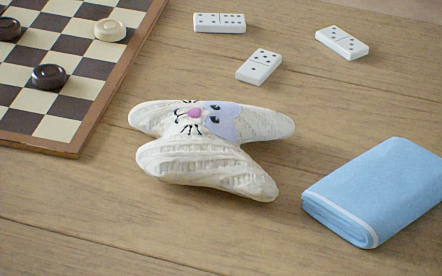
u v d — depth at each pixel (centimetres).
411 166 83.8
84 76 93.8
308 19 105.4
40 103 90.2
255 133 86.7
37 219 79.6
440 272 77.6
